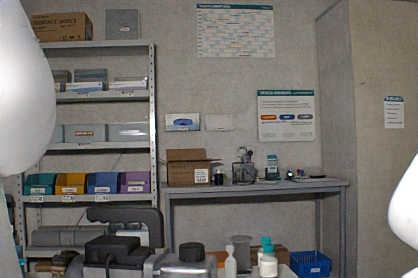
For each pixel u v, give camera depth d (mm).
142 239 2582
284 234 3011
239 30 3016
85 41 2494
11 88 269
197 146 2963
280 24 3051
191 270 658
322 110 3019
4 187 2814
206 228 2954
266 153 3013
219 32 3001
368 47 2487
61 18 2541
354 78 2471
